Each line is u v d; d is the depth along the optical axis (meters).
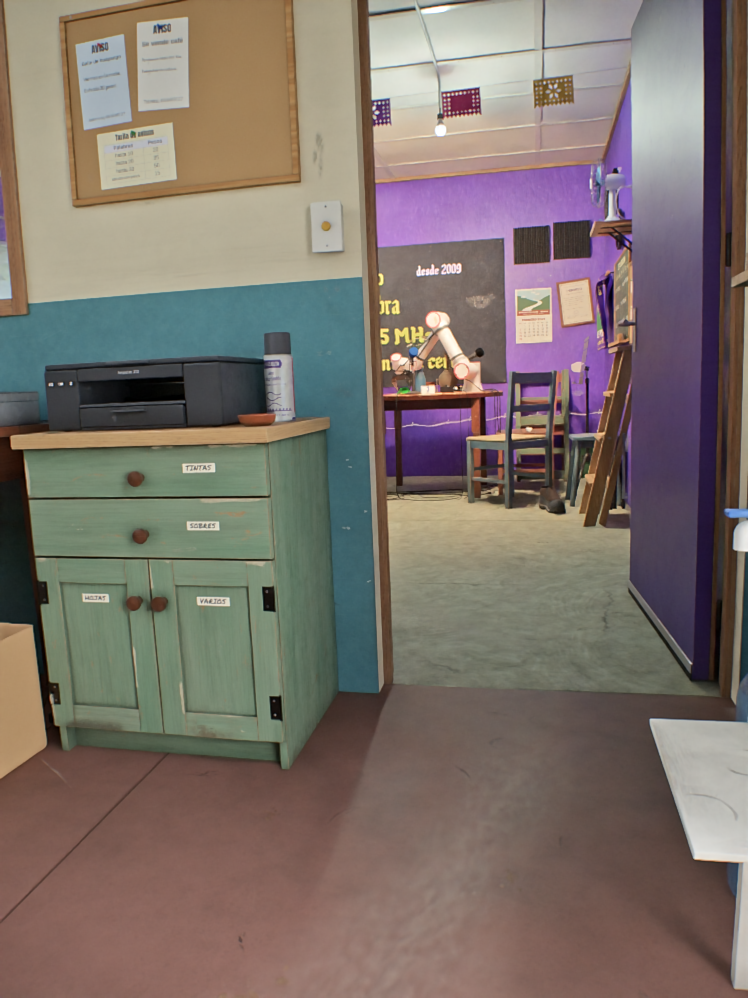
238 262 1.873
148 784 1.544
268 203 1.834
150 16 1.808
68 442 1.533
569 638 2.332
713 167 1.749
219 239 1.874
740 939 0.939
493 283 6.275
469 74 4.222
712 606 1.909
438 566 3.334
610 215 4.173
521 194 6.139
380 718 1.821
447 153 5.691
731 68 2.115
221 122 1.813
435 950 1.052
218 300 1.897
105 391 1.695
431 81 4.305
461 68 4.136
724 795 0.748
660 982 0.971
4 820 1.420
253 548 1.503
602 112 4.894
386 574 1.986
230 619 1.548
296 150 1.780
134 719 1.628
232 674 1.567
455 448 6.585
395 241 6.416
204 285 1.901
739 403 1.737
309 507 1.746
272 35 1.754
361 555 1.922
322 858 1.277
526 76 4.273
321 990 0.986
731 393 1.746
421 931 1.091
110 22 1.832
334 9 1.728
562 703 1.861
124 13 1.821
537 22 3.597
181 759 1.648
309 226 1.821
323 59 1.752
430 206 6.309
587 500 4.453
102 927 1.119
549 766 1.556
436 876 1.217
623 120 4.667
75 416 1.604
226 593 1.540
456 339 6.412
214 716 1.583
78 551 1.591
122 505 1.551
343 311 1.834
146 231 1.912
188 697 1.599
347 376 1.857
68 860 1.290
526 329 6.292
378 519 1.967
